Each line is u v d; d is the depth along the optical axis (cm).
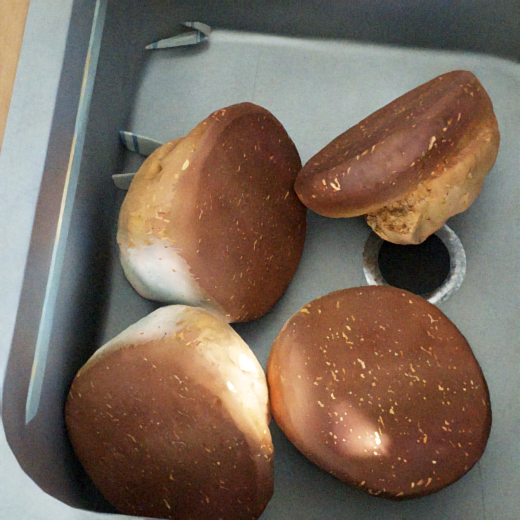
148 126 64.1
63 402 54.8
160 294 56.1
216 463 51.9
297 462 58.0
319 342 53.5
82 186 55.2
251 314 57.1
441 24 63.5
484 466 58.0
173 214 53.1
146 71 65.0
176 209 53.0
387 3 62.3
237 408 50.5
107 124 59.2
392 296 55.8
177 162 53.8
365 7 62.8
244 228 56.2
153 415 52.3
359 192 53.7
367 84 65.0
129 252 54.6
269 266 58.1
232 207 55.4
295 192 59.6
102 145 58.5
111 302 60.7
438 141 53.0
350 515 57.1
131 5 60.7
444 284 61.1
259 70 65.3
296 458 58.0
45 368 51.3
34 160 48.8
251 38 65.8
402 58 65.6
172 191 53.2
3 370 45.8
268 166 57.6
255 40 65.8
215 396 50.4
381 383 53.5
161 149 55.7
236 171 55.6
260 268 57.4
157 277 54.9
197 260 53.6
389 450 52.0
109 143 60.0
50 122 49.5
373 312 55.1
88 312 58.3
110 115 59.7
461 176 55.1
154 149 62.5
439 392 54.1
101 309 60.3
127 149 63.4
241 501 52.2
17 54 50.7
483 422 54.0
